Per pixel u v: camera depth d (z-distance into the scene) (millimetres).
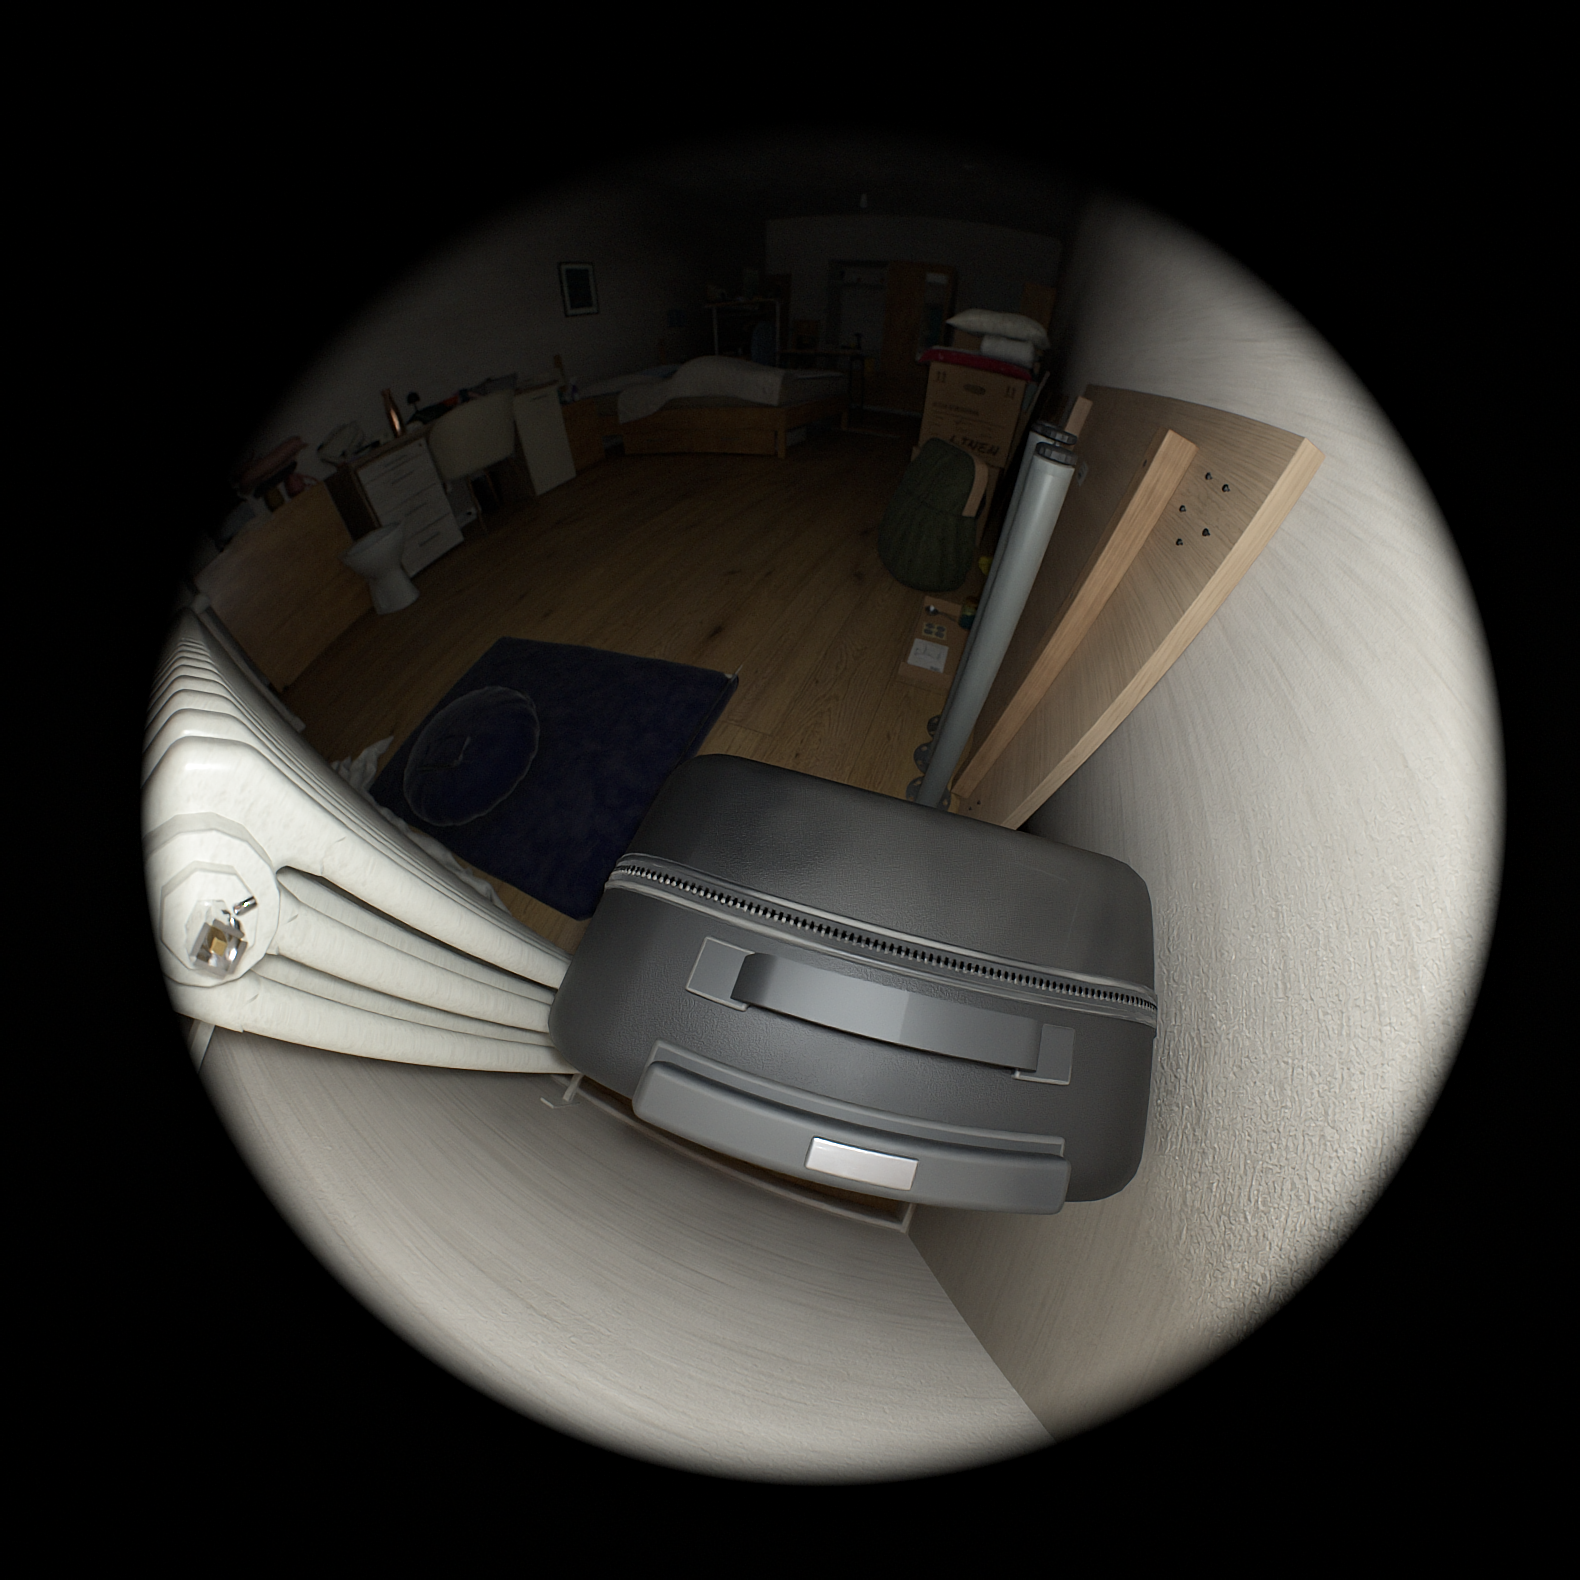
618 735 929
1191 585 272
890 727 1040
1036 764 550
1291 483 152
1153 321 361
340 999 139
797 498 1935
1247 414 198
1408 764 91
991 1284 226
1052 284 2264
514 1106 359
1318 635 157
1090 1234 177
